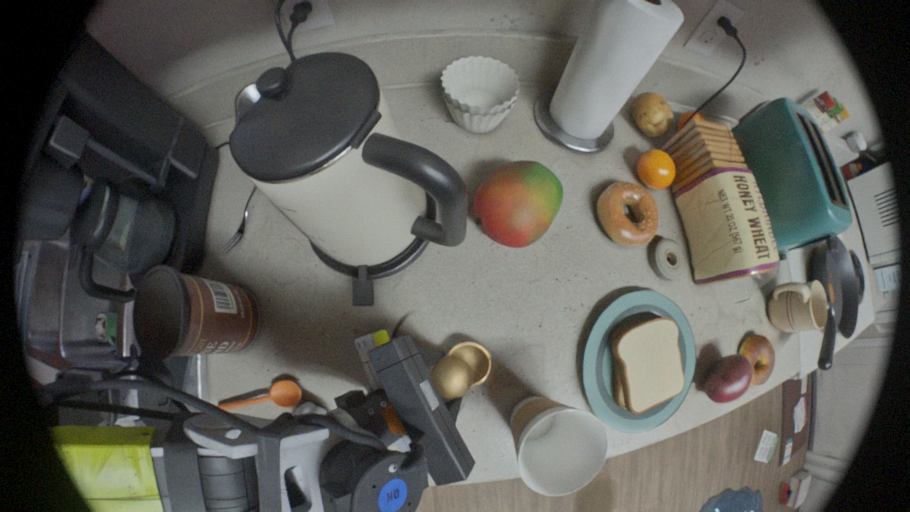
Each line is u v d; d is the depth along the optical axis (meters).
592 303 0.353
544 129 0.404
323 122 0.152
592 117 0.346
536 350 0.338
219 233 0.363
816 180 0.210
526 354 0.337
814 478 0.837
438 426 0.185
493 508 1.034
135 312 0.197
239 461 0.119
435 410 0.193
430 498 1.042
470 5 0.303
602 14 0.216
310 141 0.149
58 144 0.106
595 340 0.326
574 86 0.321
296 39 0.315
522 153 0.401
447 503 1.038
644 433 0.311
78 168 0.153
